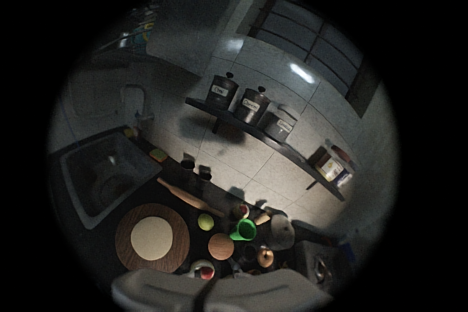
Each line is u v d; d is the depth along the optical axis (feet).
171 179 1.464
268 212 1.384
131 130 1.723
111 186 1.235
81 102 0.624
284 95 0.835
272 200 1.575
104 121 1.289
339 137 0.763
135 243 0.552
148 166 1.563
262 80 0.833
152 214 0.863
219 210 1.406
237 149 1.334
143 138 1.852
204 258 0.805
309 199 1.318
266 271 0.815
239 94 0.988
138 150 1.543
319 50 0.566
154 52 0.354
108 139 1.353
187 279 0.209
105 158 1.414
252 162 1.356
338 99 0.588
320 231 1.617
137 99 1.428
